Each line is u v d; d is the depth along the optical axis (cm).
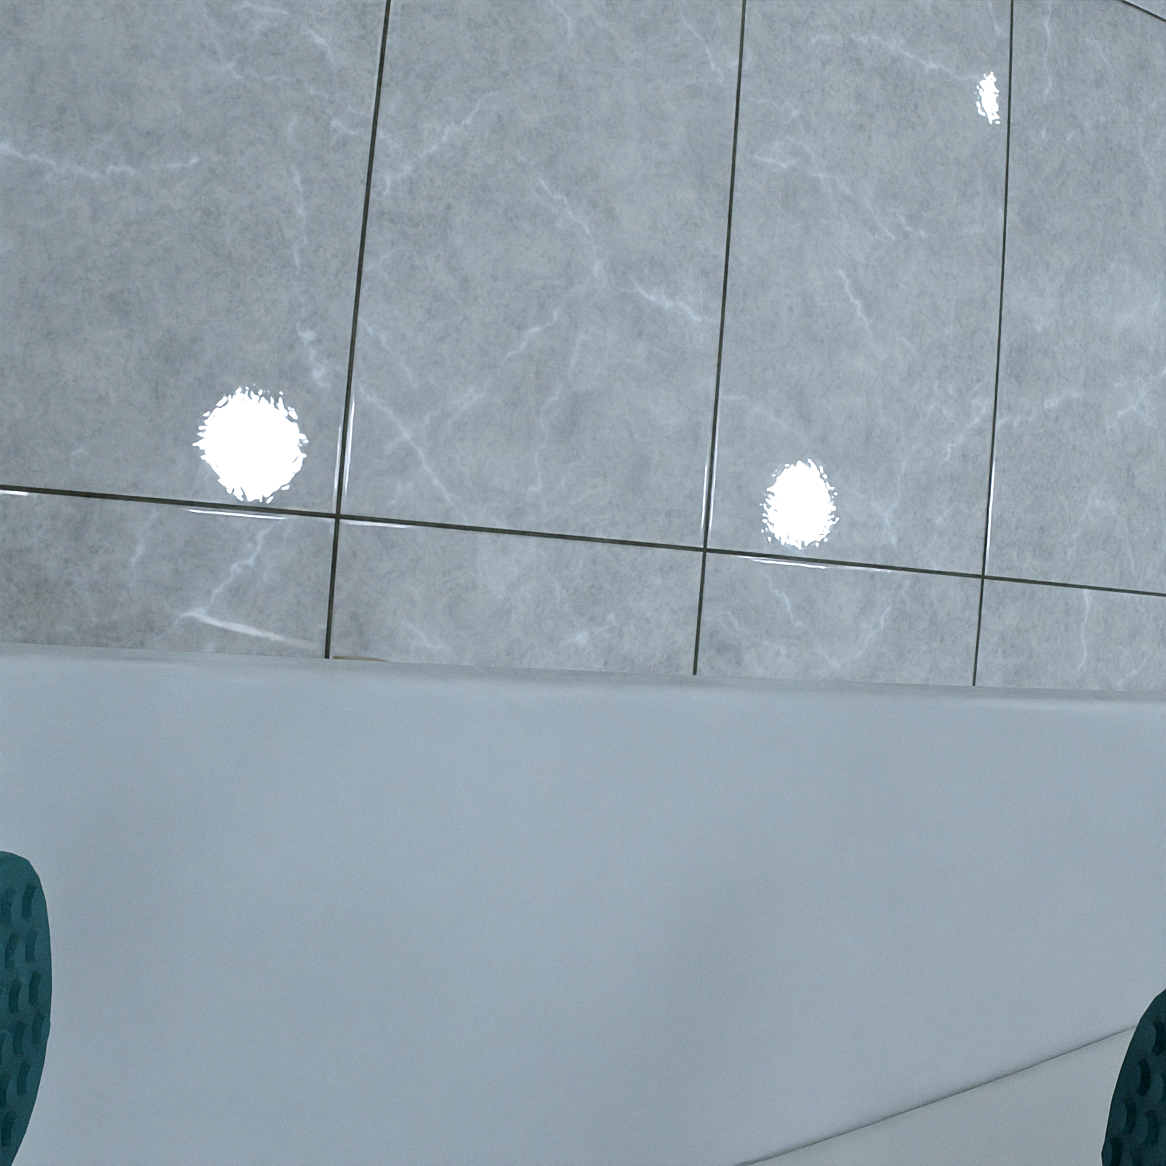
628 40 112.1
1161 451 144.5
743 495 119.6
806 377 122.0
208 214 97.3
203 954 23.9
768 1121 29.8
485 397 108.1
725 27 116.4
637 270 113.7
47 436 93.0
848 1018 30.7
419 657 106.7
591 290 111.8
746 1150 29.6
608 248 112.3
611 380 113.1
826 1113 30.6
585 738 27.2
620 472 113.9
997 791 32.4
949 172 128.7
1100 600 141.0
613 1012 27.8
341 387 102.7
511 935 26.7
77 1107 22.9
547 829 26.9
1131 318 141.4
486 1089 26.6
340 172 101.6
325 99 100.7
